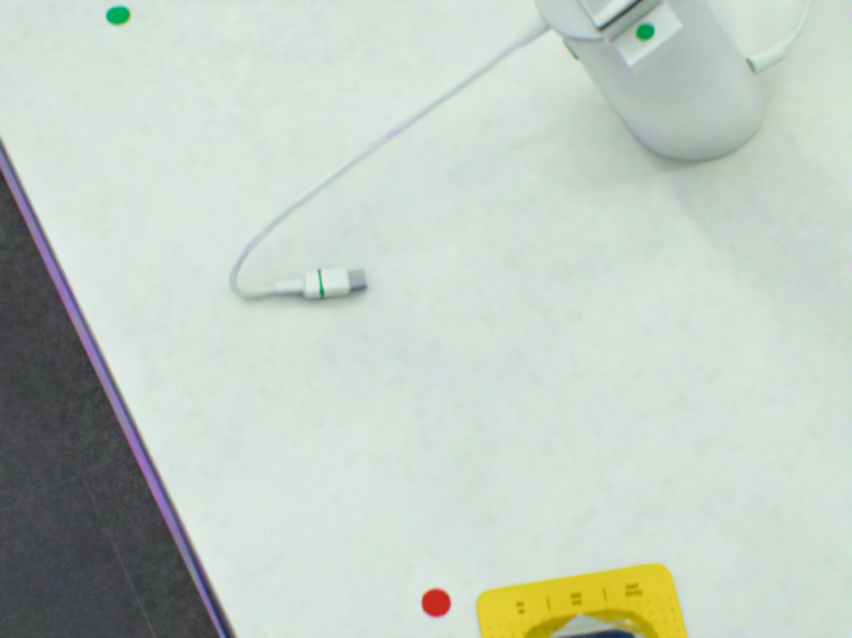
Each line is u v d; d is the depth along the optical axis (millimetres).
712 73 595
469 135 660
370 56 680
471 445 591
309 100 668
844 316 621
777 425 597
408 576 565
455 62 679
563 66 679
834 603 563
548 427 595
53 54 677
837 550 573
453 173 651
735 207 645
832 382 607
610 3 512
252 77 673
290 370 605
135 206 640
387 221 639
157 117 662
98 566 1491
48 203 640
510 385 603
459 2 695
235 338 611
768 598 564
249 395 599
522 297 623
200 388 600
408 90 671
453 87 557
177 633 1461
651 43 511
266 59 678
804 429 597
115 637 1458
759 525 577
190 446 589
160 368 604
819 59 683
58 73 672
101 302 618
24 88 668
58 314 1623
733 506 581
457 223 639
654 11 516
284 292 617
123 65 675
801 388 605
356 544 571
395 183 648
